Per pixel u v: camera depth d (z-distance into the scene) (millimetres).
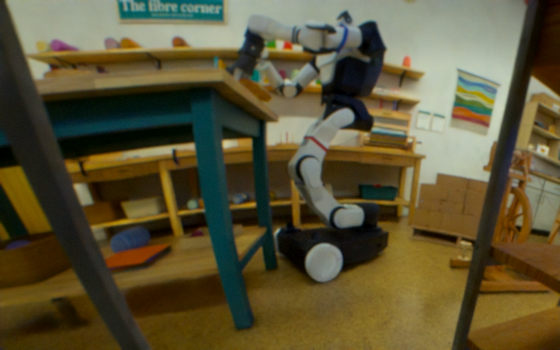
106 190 1216
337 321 962
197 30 902
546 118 2804
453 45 1866
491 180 377
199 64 1088
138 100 276
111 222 1188
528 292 1557
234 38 1090
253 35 485
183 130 639
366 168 2504
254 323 852
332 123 935
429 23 1629
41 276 371
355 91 908
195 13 806
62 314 559
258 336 799
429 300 1230
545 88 2501
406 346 914
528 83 276
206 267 650
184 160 1250
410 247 1906
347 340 881
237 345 738
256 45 515
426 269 1564
